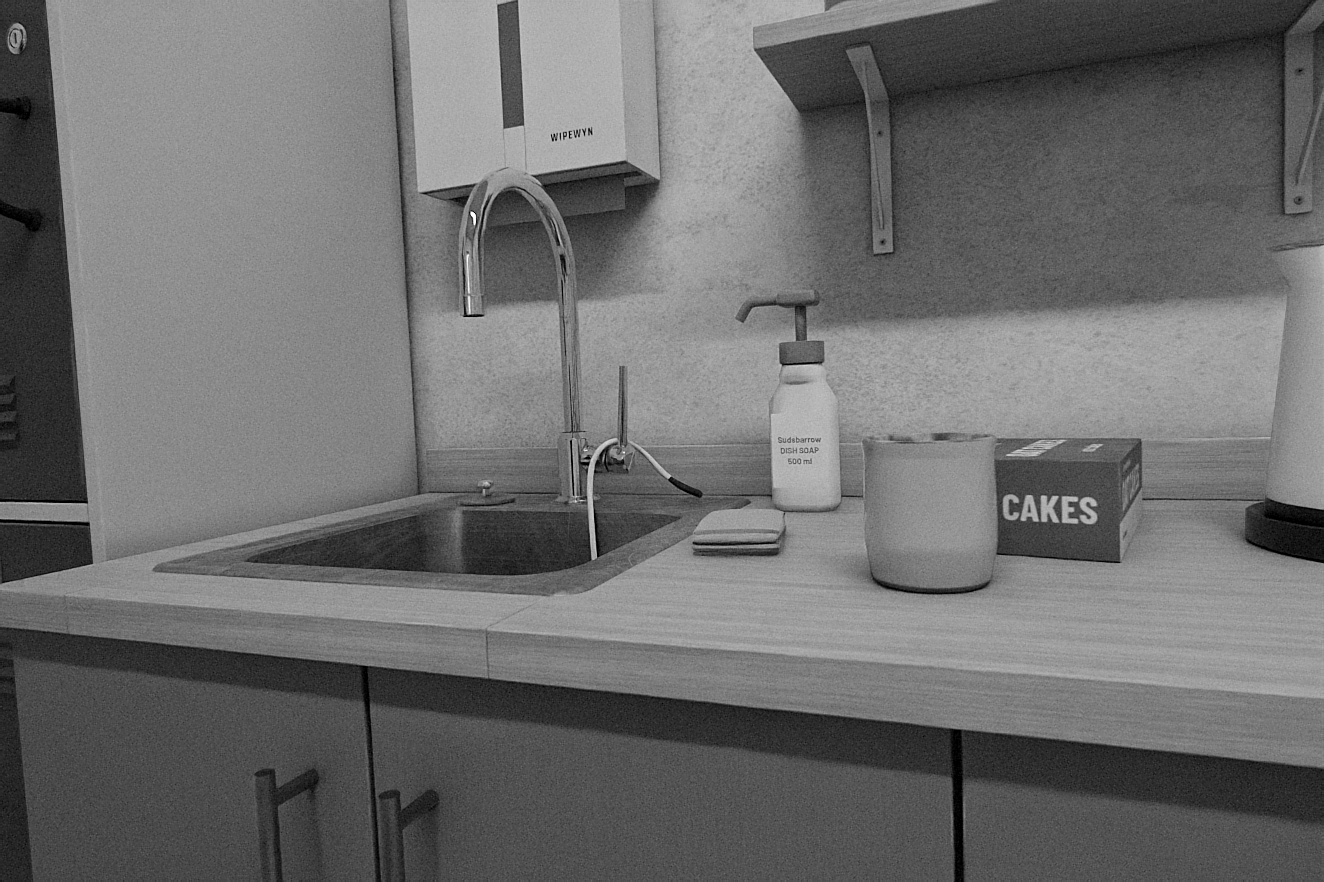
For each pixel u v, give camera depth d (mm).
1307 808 340
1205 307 817
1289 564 537
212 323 858
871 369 939
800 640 422
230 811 572
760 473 967
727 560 621
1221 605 452
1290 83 773
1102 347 852
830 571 572
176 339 820
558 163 942
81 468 754
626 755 455
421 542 942
